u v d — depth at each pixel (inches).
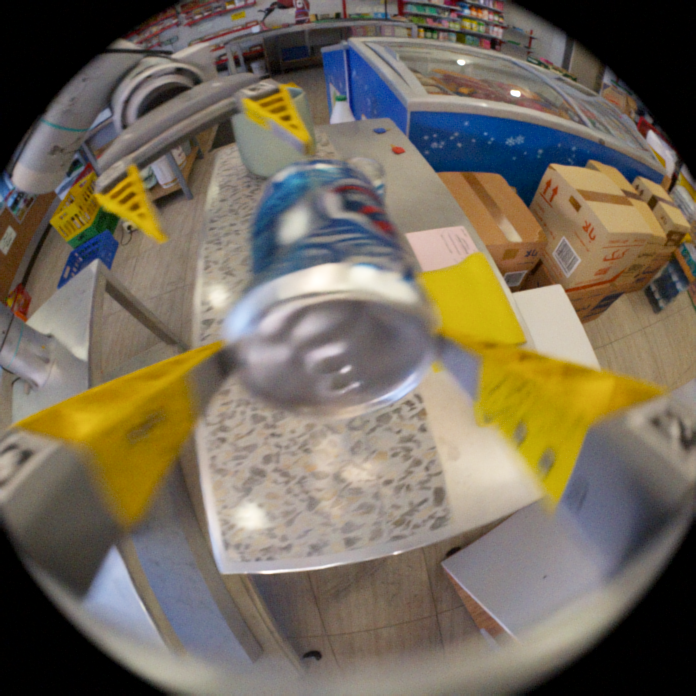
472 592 19.18
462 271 14.97
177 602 21.37
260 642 22.44
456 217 17.52
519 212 28.15
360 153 21.00
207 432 13.00
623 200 21.94
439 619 29.09
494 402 2.56
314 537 11.02
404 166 20.00
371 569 33.48
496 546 25.98
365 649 27.66
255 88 6.01
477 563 24.65
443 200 18.23
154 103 5.61
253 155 17.08
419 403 13.03
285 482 12.01
